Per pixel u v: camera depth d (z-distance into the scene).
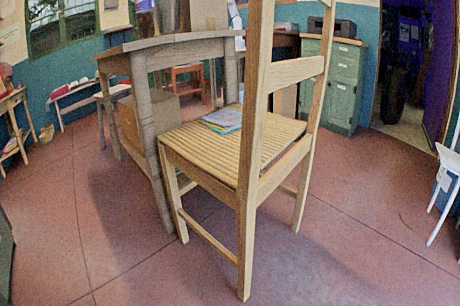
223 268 0.742
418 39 3.224
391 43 3.976
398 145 1.411
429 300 0.381
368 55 1.485
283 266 0.725
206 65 3.459
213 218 0.970
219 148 0.569
